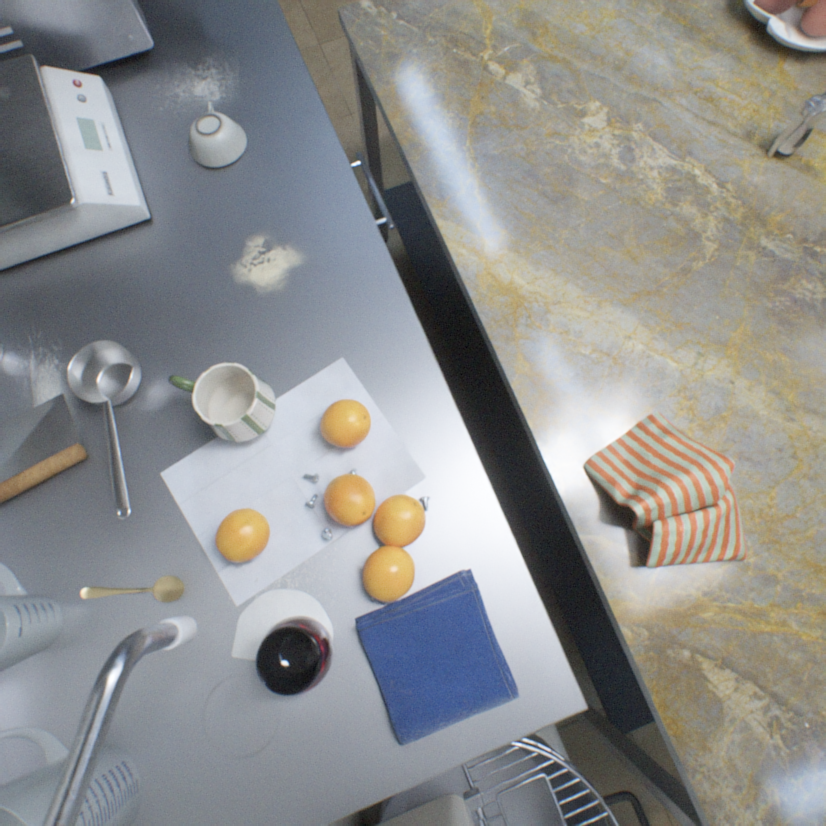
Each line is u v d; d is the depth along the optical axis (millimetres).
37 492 787
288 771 691
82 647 733
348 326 843
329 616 737
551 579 1363
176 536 768
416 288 1820
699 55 1044
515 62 1048
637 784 1446
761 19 1025
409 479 781
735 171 978
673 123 1006
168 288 865
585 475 846
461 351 1518
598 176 980
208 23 999
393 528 706
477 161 993
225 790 687
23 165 810
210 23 999
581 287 926
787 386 876
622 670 1307
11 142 821
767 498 832
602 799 914
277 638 714
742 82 1026
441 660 711
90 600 748
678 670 774
